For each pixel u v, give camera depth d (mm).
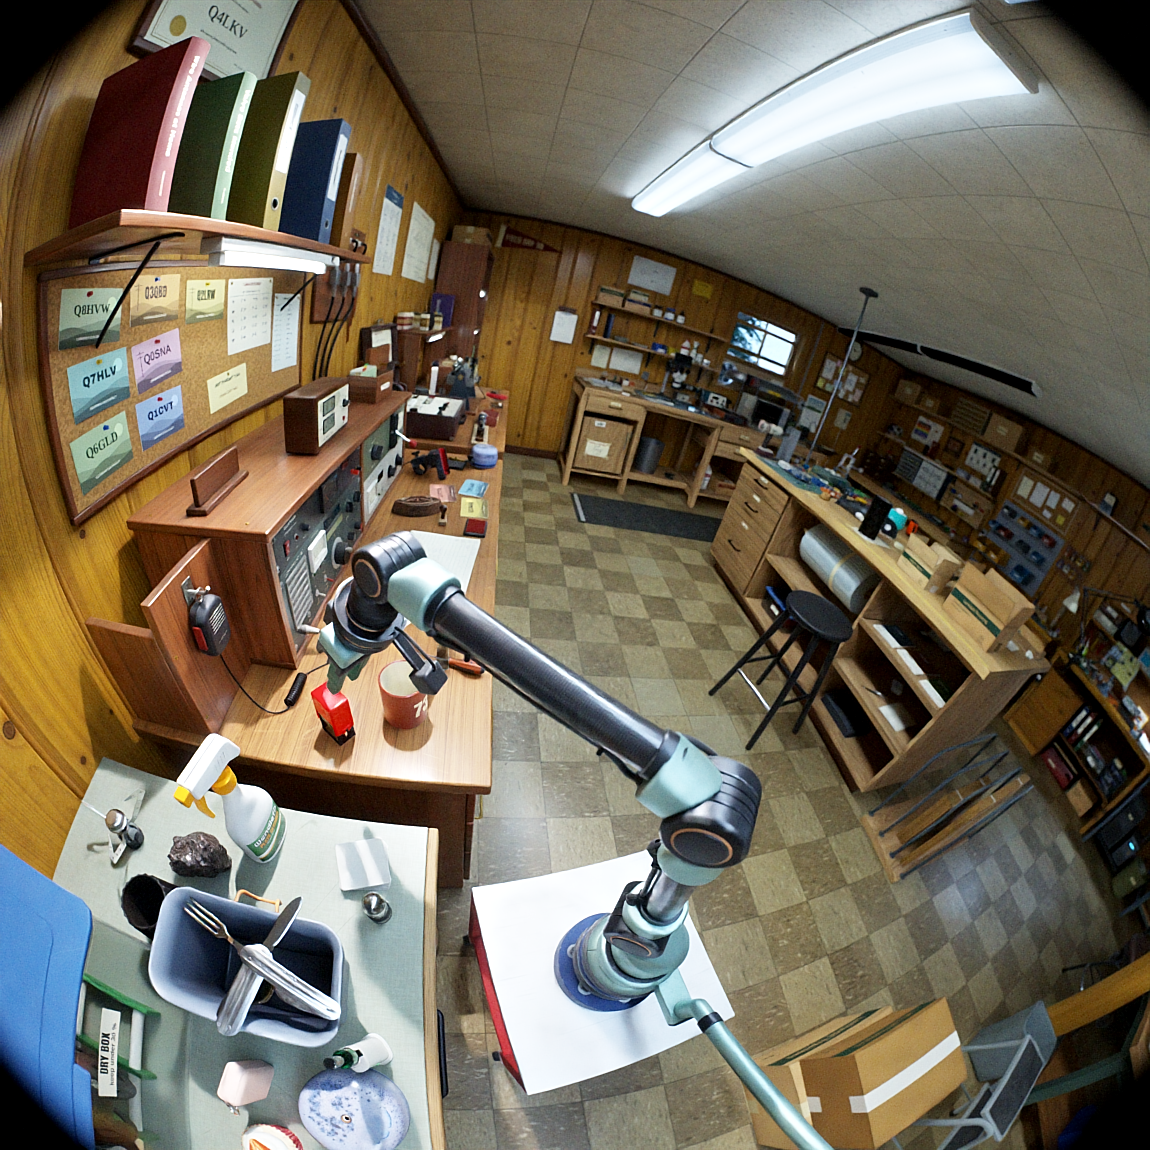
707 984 530
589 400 3327
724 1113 544
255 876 389
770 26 339
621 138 1193
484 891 622
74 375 274
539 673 271
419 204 1634
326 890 414
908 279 1544
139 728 477
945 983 795
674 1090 618
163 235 249
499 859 1160
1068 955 659
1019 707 2163
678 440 4347
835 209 1213
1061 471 2225
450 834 795
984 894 1109
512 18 460
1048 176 276
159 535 493
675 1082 640
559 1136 485
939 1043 385
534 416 4018
